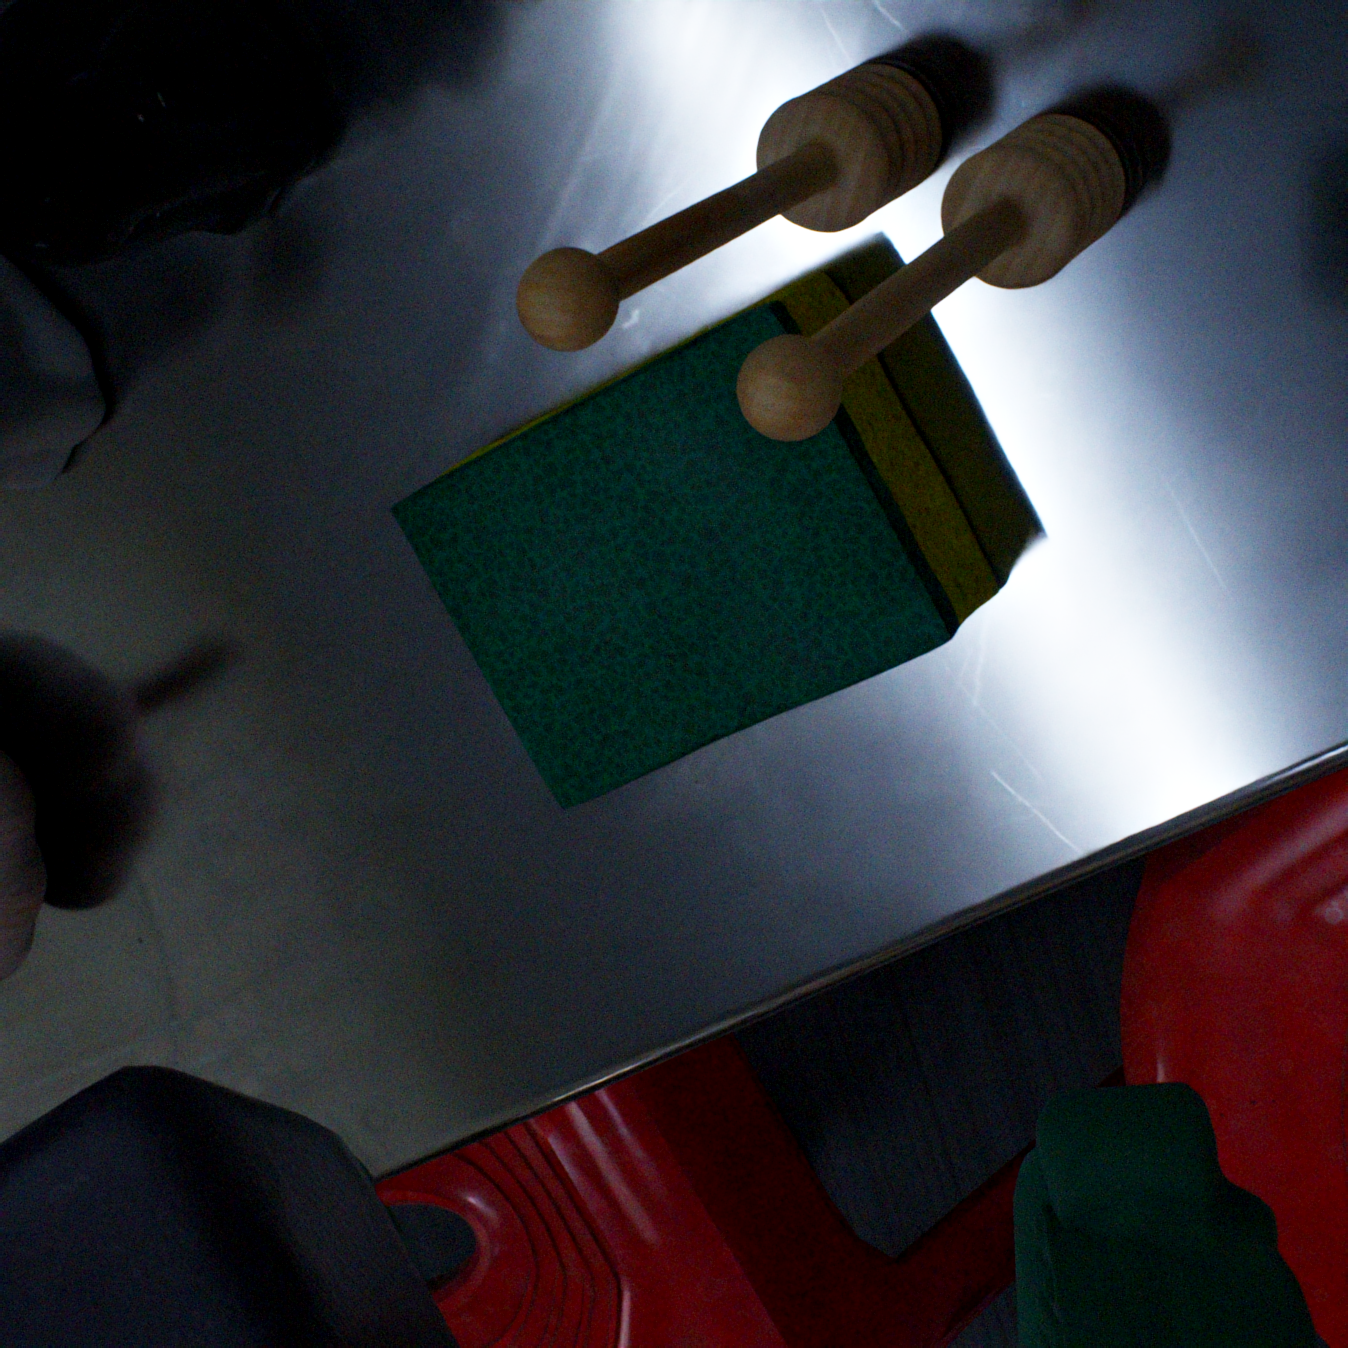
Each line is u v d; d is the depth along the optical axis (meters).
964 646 0.453
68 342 0.499
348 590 0.501
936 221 0.429
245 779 0.527
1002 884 0.467
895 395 0.441
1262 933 0.789
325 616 0.505
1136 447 0.429
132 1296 0.108
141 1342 0.108
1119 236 0.418
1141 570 0.436
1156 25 0.403
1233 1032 0.804
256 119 0.456
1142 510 0.432
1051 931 1.343
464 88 0.454
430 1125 0.539
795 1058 1.433
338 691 0.510
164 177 0.433
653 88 0.440
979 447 0.440
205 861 0.539
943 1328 1.025
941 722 0.460
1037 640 0.448
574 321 0.335
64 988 0.567
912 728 0.463
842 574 0.431
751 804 0.482
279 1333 0.107
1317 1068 0.797
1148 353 0.422
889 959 0.483
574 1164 0.926
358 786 0.516
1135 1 0.403
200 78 0.446
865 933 0.482
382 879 0.522
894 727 0.464
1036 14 0.410
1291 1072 0.802
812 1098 1.438
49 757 0.546
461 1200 0.954
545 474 0.447
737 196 0.376
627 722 0.457
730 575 0.439
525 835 0.504
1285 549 0.424
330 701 0.512
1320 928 0.782
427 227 0.467
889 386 0.441
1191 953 0.800
